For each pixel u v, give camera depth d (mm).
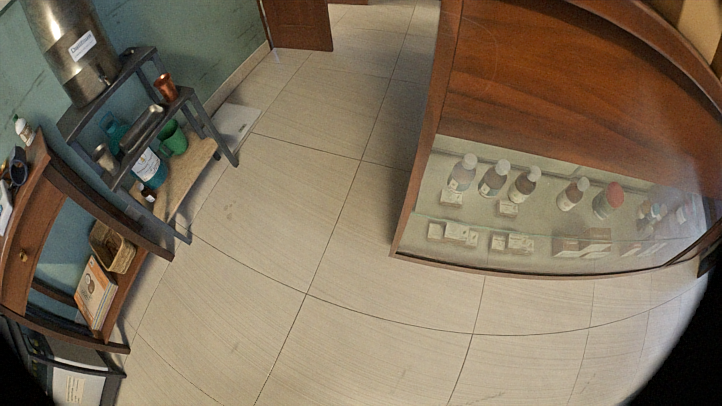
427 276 748
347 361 570
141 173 790
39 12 256
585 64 148
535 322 523
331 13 2230
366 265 805
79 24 405
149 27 869
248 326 659
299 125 1291
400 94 1382
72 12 366
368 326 653
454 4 173
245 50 1578
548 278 550
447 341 572
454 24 185
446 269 688
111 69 572
